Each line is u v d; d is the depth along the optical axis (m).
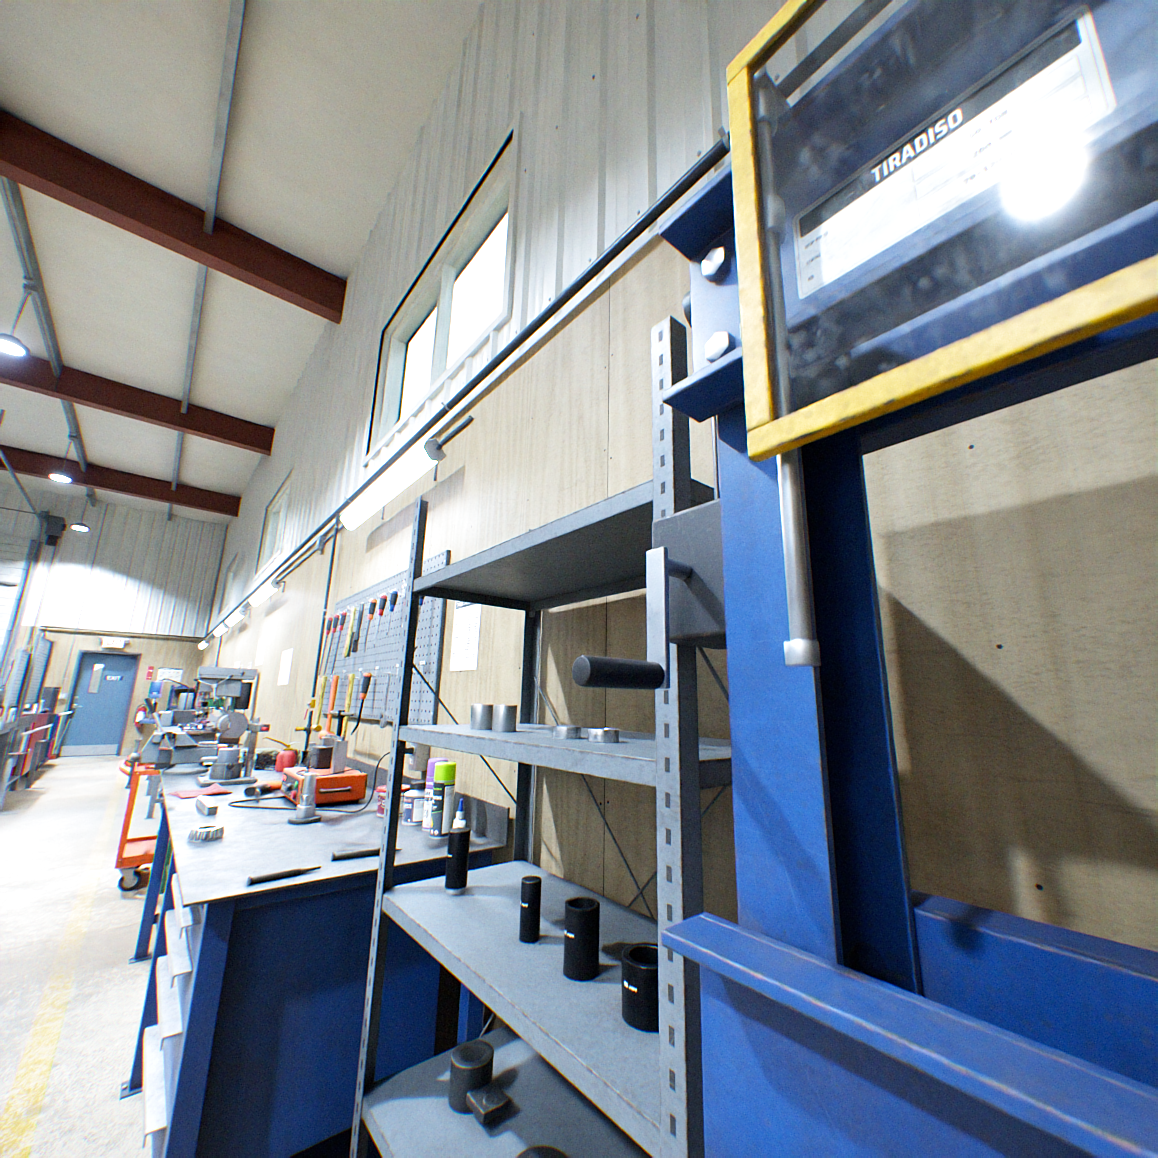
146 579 11.698
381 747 2.432
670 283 1.367
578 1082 0.624
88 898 3.346
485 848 1.441
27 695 6.552
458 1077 1.044
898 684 0.799
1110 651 0.628
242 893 1.081
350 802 2.036
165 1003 1.178
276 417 7.865
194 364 6.650
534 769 1.447
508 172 2.554
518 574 1.225
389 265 3.968
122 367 6.684
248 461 9.323
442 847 1.442
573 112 2.000
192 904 1.028
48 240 4.848
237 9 3.063
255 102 3.683
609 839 1.215
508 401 1.989
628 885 1.148
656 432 0.697
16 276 5.270
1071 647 0.655
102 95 3.639
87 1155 1.490
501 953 0.887
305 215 4.520
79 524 10.258
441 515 2.322
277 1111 1.132
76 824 5.211
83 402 6.779
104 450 8.993
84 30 3.287
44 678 7.242
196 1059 1.024
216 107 3.728
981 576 0.740
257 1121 1.108
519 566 1.152
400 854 1.370
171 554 12.046
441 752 1.950
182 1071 1.009
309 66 3.453
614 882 1.182
